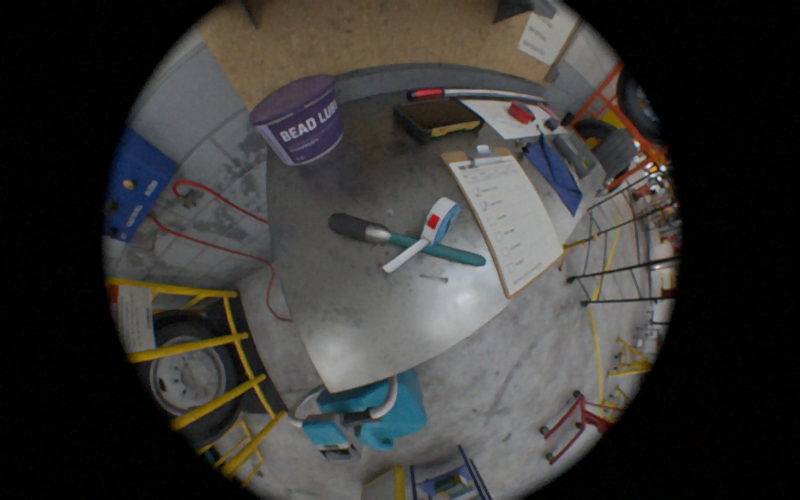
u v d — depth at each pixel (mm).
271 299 1046
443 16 176
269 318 997
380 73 331
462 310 226
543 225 266
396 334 217
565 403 599
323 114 233
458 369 907
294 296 230
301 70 235
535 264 241
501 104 424
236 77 153
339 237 260
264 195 570
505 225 264
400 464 567
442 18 182
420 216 271
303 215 272
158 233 252
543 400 687
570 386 671
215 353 627
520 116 371
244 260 875
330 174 298
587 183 332
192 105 128
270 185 295
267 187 294
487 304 228
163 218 245
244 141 325
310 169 304
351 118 357
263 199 585
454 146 324
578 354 791
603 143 404
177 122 123
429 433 707
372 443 287
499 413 720
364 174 296
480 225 264
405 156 310
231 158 337
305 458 525
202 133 202
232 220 549
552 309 997
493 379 852
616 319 813
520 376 829
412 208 275
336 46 213
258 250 886
